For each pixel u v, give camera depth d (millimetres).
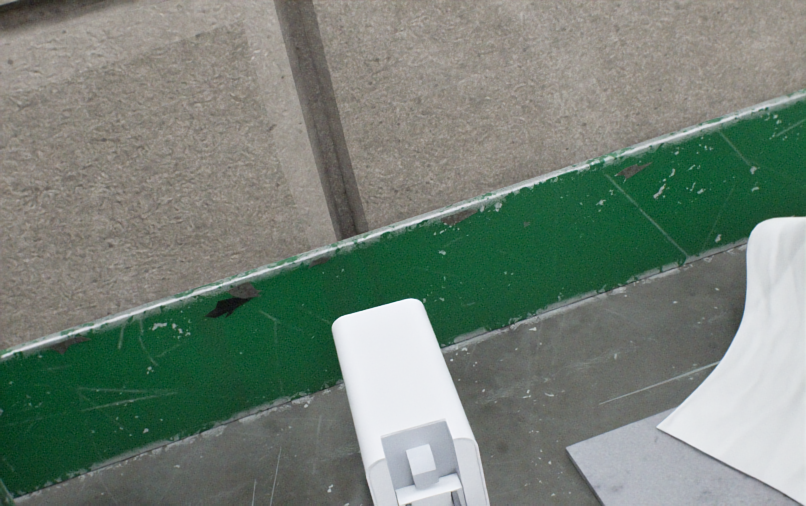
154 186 329
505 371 371
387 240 355
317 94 336
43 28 296
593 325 383
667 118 377
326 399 376
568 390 356
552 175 363
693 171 380
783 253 334
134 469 364
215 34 310
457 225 360
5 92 300
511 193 360
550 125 363
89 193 323
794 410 317
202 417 370
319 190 348
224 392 367
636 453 322
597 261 389
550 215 371
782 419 317
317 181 346
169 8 302
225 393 367
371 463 260
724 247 405
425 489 273
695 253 402
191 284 351
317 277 354
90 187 322
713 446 317
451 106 346
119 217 330
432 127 348
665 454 320
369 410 275
